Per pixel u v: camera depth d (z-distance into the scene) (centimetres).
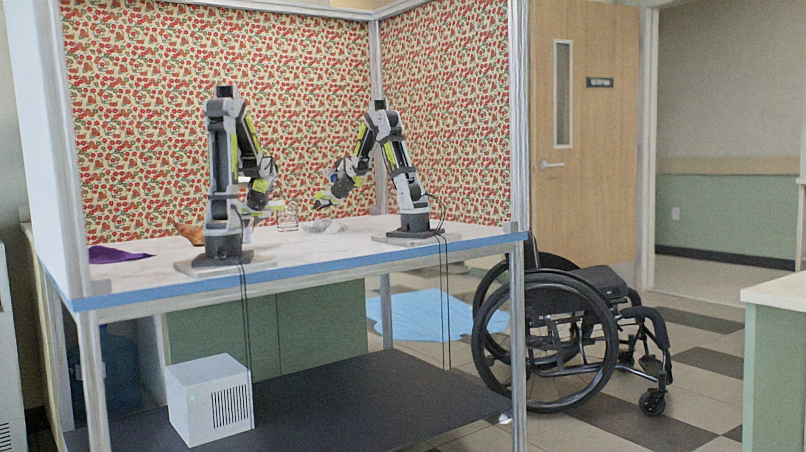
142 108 220.7
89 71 210.5
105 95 213.8
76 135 209.9
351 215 272.7
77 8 207.1
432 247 185.4
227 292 151.9
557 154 404.0
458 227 223.1
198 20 229.0
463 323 398.3
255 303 263.2
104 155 215.2
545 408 257.9
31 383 263.8
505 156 212.7
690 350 333.7
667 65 582.9
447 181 240.9
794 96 499.3
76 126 209.7
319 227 224.8
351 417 212.4
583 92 412.2
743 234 542.6
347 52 264.7
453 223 235.3
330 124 263.0
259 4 238.2
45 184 146.8
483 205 224.9
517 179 203.6
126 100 217.6
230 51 236.5
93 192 214.2
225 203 159.2
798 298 152.1
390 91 267.2
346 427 204.9
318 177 262.0
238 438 200.5
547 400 275.6
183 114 228.7
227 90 164.6
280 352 272.0
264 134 246.9
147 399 268.5
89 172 213.0
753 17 518.0
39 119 140.5
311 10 249.6
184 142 229.8
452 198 239.4
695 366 310.4
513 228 204.1
